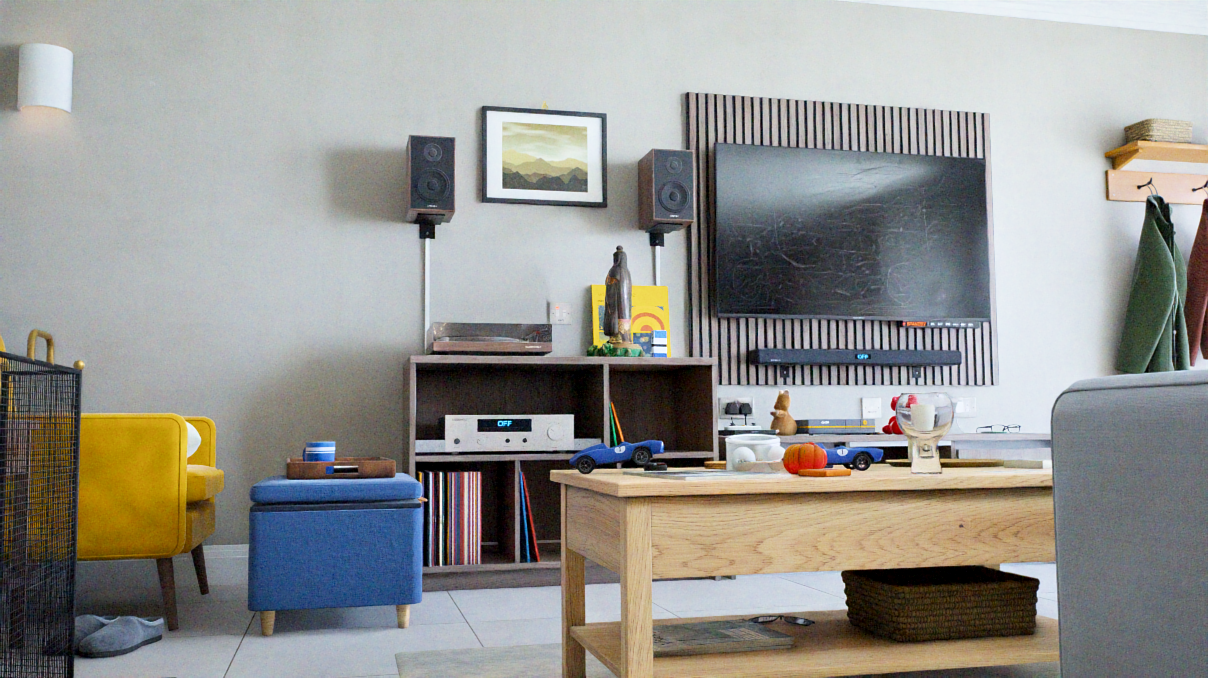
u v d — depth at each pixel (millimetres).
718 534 1836
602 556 1976
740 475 1868
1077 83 4831
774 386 4373
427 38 4136
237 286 3901
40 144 3778
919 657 1942
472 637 2798
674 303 4297
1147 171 4886
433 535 3572
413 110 4103
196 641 2776
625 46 4328
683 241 4325
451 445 3637
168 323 3835
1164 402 1270
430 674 2355
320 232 3986
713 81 4408
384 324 4017
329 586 2858
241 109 3951
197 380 3845
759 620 2294
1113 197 4808
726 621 2221
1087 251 4778
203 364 3853
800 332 4393
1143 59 4926
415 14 4132
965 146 4634
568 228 4215
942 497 1943
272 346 3915
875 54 4597
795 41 4511
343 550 2874
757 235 4288
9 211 3738
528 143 4190
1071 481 1421
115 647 2600
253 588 2816
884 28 4616
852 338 4439
